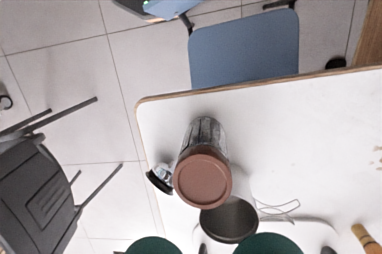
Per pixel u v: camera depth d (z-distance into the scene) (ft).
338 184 1.327
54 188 2.650
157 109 1.316
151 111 1.329
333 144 1.222
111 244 6.053
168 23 3.306
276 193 1.435
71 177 5.152
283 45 1.875
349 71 1.052
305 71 3.270
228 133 1.305
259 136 1.278
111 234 5.853
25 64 4.039
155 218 5.273
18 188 2.182
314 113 1.165
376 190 1.301
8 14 3.677
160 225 5.353
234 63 2.009
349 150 1.221
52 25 3.629
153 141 1.423
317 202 1.411
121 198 5.171
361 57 1.815
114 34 3.518
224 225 1.351
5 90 4.377
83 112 4.285
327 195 1.375
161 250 0.236
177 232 1.774
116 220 5.560
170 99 1.273
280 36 1.850
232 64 2.016
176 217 1.699
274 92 1.153
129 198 5.124
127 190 5.020
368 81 1.054
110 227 5.728
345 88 1.085
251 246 0.225
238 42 1.926
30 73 4.105
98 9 3.392
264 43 1.894
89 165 4.881
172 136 1.382
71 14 3.497
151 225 5.411
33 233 2.225
